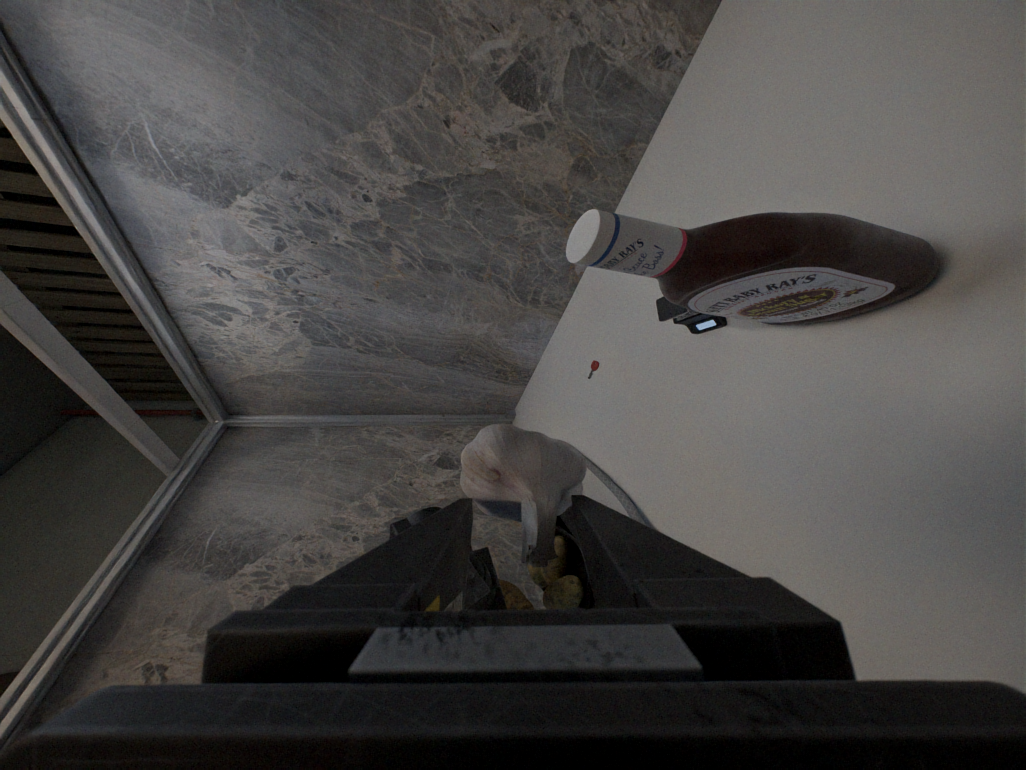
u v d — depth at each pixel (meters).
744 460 0.338
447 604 0.084
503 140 0.472
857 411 0.257
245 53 0.369
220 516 0.640
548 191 0.536
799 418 0.294
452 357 0.797
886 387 0.243
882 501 0.241
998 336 0.199
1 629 0.973
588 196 0.553
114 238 0.479
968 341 0.209
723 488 0.358
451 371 0.835
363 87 0.406
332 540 0.640
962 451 0.209
